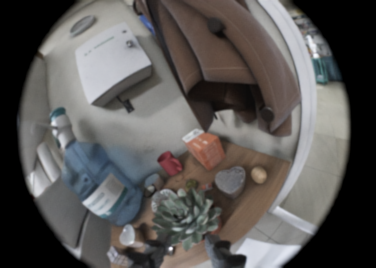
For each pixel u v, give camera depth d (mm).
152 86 460
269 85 60
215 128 510
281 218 225
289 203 269
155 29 103
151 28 254
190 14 56
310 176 234
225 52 68
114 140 415
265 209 113
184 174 393
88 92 235
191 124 576
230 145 398
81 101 301
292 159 160
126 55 274
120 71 280
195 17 57
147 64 319
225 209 179
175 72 147
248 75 67
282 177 142
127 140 444
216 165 342
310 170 267
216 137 320
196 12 51
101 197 178
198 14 53
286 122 95
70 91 248
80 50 151
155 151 511
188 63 119
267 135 235
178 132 550
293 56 55
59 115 143
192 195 164
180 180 371
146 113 468
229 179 216
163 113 503
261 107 129
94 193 165
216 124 479
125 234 139
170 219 121
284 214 231
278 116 72
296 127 127
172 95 509
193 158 465
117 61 265
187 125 567
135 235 141
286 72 54
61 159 237
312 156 317
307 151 99
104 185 207
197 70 122
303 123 99
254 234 272
